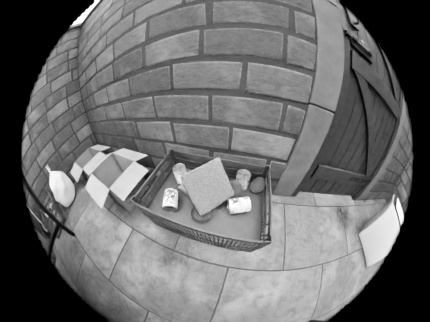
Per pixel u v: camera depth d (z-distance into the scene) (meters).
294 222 0.624
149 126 0.711
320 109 0.386
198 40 0.352
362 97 0.237
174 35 0.341
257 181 0.632
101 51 0.360
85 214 0.523
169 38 0.351
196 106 0.560
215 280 0.395
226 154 0.699
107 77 0.513
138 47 0.381
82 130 0.829
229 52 0.368
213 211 0.568
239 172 0.641
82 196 0.642
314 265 0.355
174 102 0.570
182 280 0.381
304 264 0.385
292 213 0.679
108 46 0.345
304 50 0.265
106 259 0.338
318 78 0.310
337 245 0.390
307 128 0.462
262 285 0.348
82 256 0.237
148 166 1.008
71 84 0.441
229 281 0.388
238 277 0.404
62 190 0.416
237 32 0.302
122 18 0.207
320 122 0.420
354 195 0.616
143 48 0.387
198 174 0.510
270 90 0.425
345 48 0.142
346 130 0.397
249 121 0.542
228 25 0.287
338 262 0.281
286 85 0.390
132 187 0.552
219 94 0.499
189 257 0.493
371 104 0.211
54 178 0.344
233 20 0.266
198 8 0.235
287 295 0.256
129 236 0.525
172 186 0.681
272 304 0.233
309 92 0.369
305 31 0.202
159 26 0.302
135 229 0.573
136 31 0.307
